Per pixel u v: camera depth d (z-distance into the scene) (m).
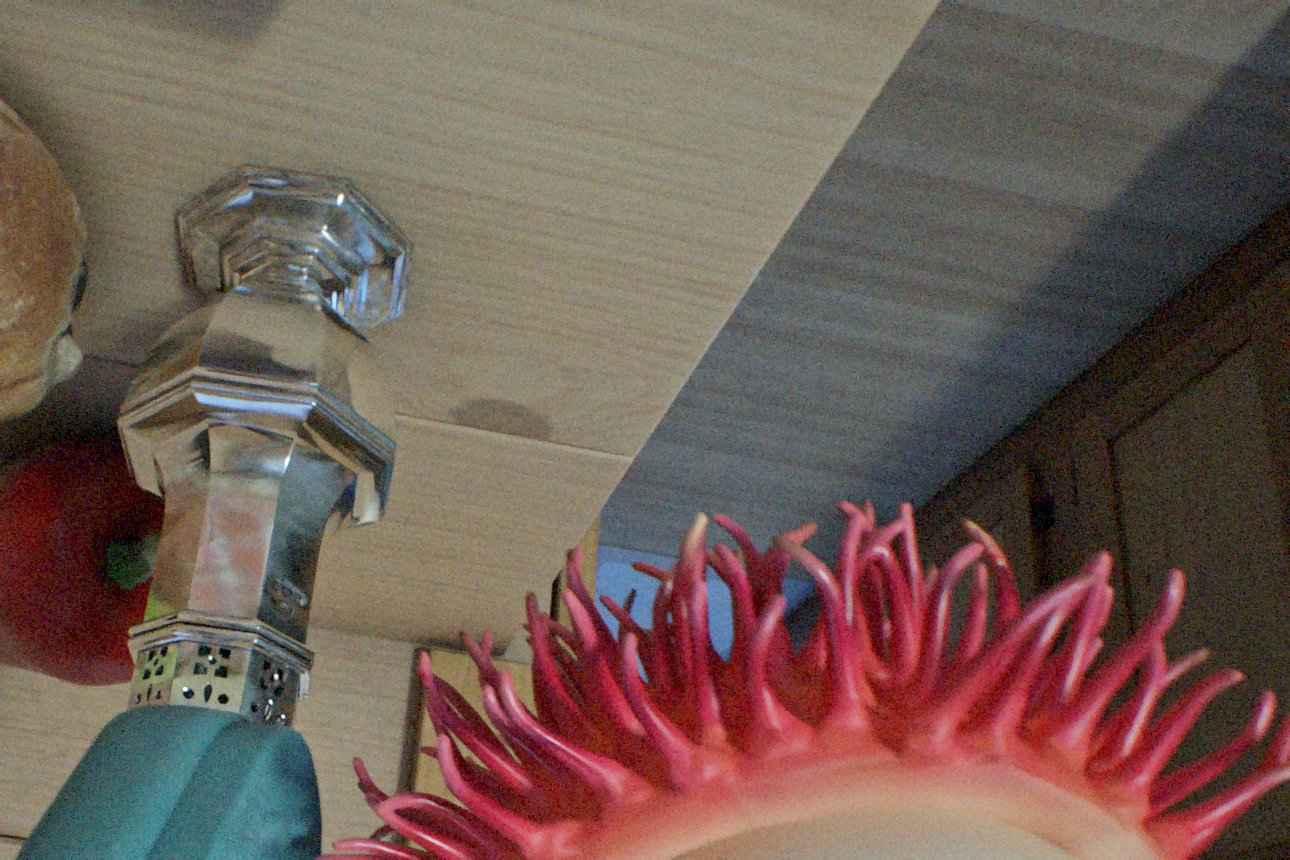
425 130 0.238
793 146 0.230
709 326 0.283
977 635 0.058
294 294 0.249
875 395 1.649
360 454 0.243
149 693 0.228
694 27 0.209
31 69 0.236
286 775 0.064
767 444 1.792
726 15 0.206
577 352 0.298
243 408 0.232
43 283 0.249
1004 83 1.165
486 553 0.407
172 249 0.281
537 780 0.055
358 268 0.270
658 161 0.238
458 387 0.318
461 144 0.240
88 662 0.346
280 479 0.238
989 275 1.409
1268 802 1.139
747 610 0.051
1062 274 1.393
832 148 0.230
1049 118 1.196
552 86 0.224
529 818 0.055
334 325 0.245
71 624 0.334
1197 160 1.221
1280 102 1.147
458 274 0.276
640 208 0.250
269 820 0.061
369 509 0.264
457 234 0.264
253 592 0.230
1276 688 1.151
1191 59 1.117
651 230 0.256
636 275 0.269
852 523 0.050
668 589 0.054
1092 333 1.480
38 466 0.334
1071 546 1.509
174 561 0.237
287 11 0.216
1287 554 1.156
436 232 0.264
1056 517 1.549
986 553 0.055
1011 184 1.279
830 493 1.898
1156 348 1.418
